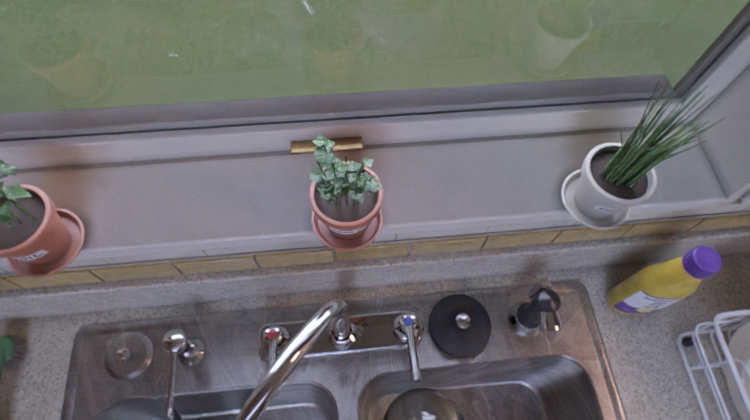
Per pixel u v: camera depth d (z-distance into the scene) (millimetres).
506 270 810
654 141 549
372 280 784
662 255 825
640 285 719
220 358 755
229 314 785
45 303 721
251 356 758
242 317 783
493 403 918
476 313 785
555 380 851
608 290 827
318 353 743
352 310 795
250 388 744
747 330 696
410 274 776
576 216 658
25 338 762
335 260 731
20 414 713
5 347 722
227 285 733
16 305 716
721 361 757
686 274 658
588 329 794
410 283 822
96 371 741
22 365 744
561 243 755
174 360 672
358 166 490
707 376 746
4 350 720
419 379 675
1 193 491
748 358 679
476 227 687
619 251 781
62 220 631
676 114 512
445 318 779
